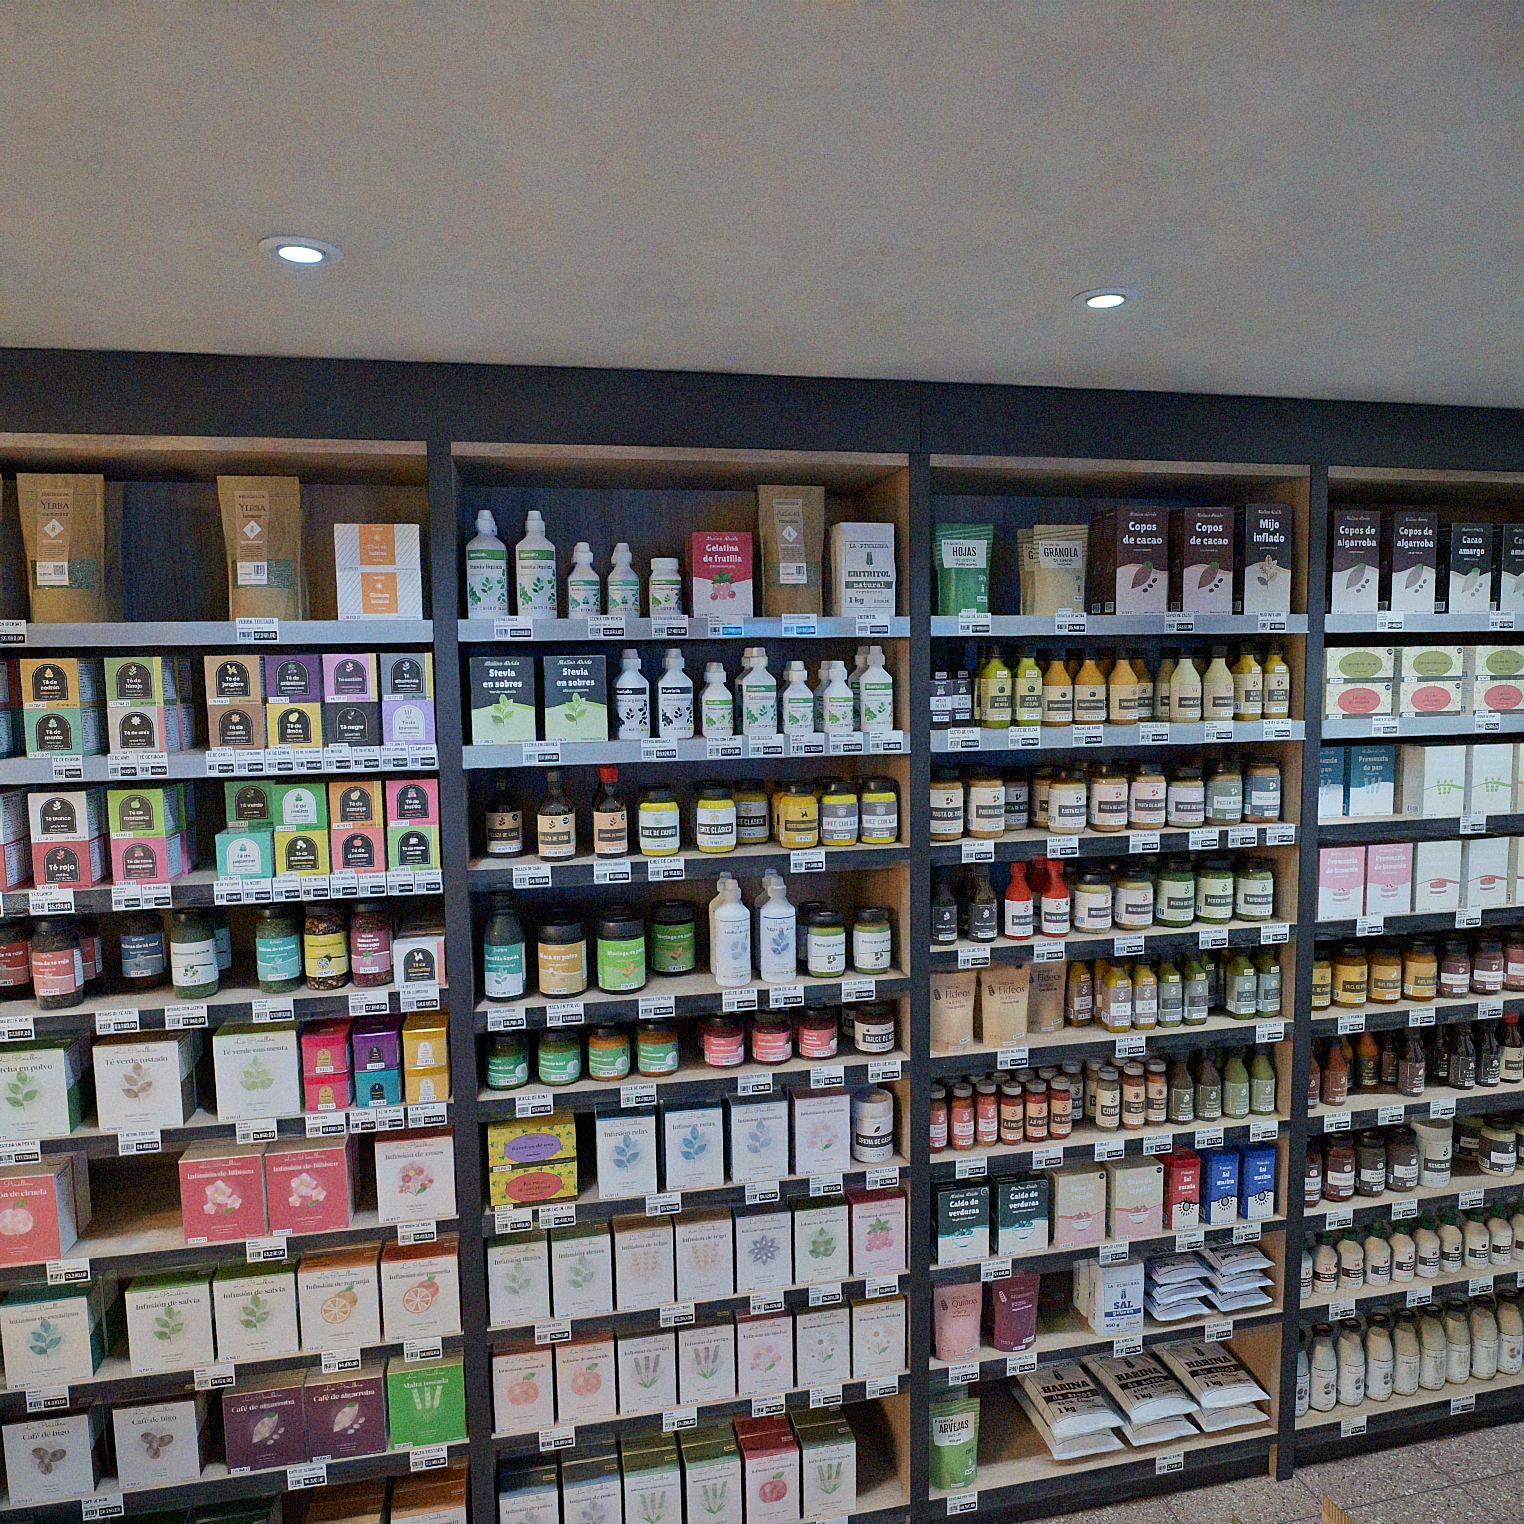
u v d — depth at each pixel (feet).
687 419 6.054
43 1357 5.798
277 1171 5.972
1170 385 6.504
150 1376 5.889
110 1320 6.119
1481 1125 8.088
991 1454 7.374
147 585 6.561
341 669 5.822
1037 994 7.100
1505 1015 7.841
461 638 5.901
